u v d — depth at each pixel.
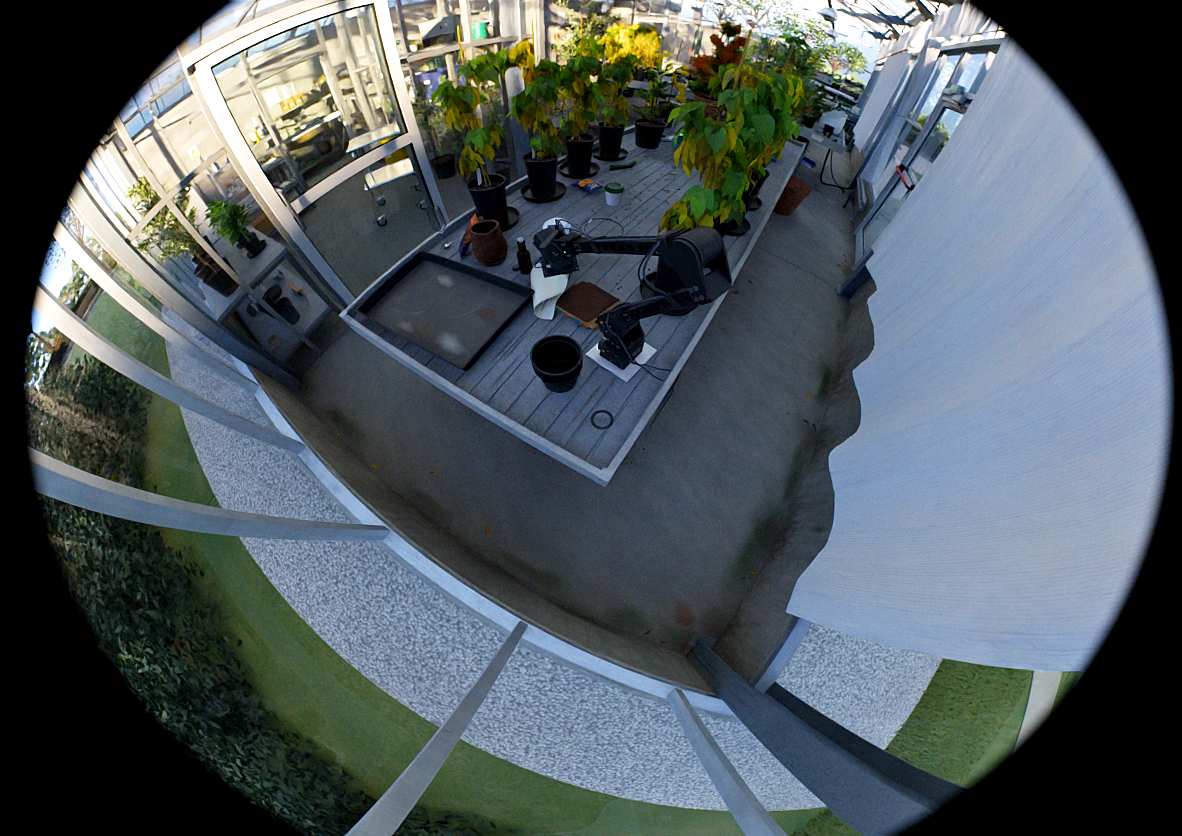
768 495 1.588
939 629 0.298
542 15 1.124
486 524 1.486
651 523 1.523
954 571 0.363
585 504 1.552
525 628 0.865
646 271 1.192
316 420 1.579
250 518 0.431
